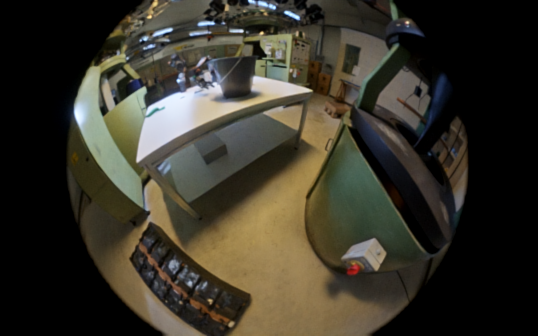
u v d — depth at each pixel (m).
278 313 0.379
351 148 0.407
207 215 0.904
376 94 0.331
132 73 0.614
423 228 0.096
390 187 0.724
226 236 0.802
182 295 0.330
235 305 0.358
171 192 0.553
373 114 0.414
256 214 0.949
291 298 0.473
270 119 1.555
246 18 1.367
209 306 0.312
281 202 1.032
